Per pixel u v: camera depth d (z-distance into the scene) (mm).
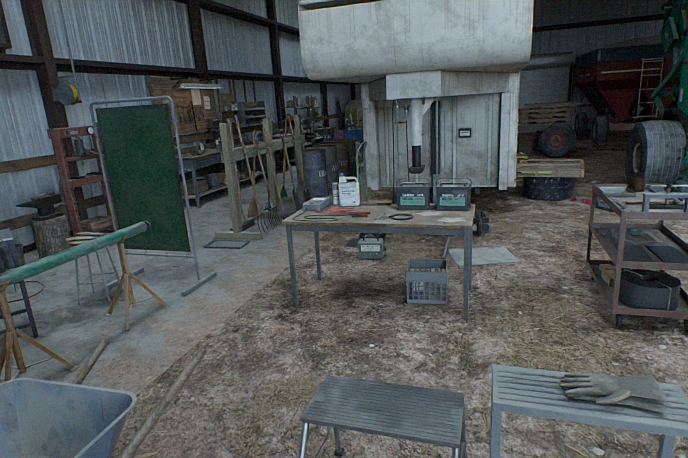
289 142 7116
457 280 4270
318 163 8237
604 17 16281
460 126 6199
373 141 6486
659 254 3274
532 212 6462
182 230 4426
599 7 16242
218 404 2696
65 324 3869
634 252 3344
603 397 1342
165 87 8272
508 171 6170
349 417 1761
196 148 9144
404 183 3884
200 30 9243
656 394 1332
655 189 3743
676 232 5218
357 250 5305
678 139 6456
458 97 6107
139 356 3283
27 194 6084
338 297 4064
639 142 6933
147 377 3011
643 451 2156
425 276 3765
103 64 6969
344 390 1927
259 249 5567
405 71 4298
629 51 12188
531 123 12165
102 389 1820
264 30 12227
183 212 4364
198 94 9202
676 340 3057
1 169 5556
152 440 2434
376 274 4542
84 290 4604
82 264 5425
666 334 3137
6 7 5763
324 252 5308
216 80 9837
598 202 6419
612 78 12468
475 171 6299
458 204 3691
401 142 6498
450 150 6324
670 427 1269
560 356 2959
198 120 9224
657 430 1282
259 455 2282
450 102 6154
